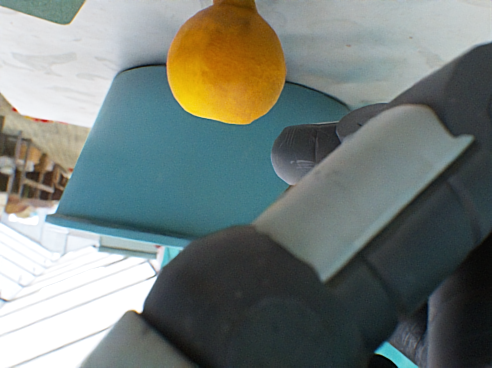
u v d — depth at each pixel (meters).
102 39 0.441
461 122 0.073
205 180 0.431
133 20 0.387
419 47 0.356
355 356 0.063
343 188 0.070
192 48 0.277
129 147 0.460
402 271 0.066
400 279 0.066
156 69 0.482
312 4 0.316
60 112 0.823
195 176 0.433
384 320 0.067
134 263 9.029
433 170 0.070
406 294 0.067
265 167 0.442
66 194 0.505
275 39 0.290
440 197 0.069
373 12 0.314
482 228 0.073
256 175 0.438
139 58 0.478
